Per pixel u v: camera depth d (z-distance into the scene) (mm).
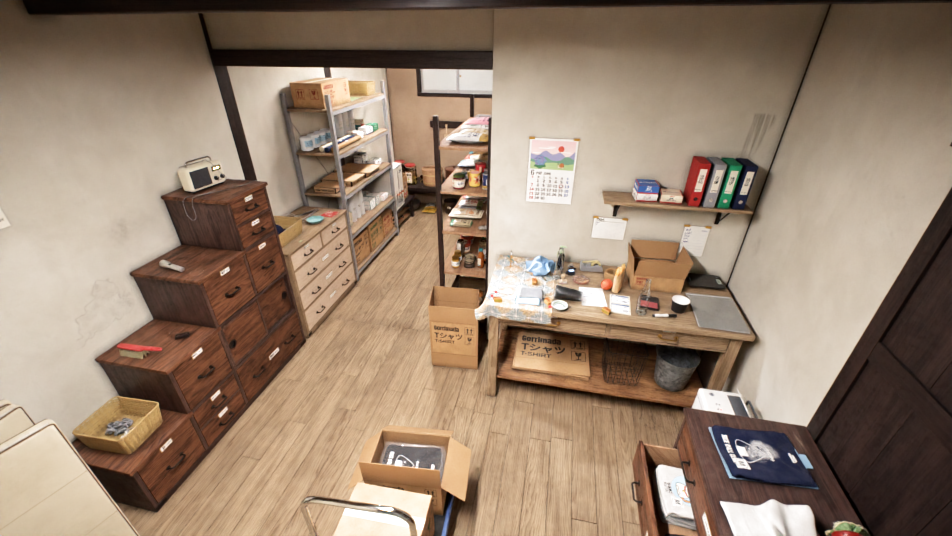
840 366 1680
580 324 2511
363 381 3107
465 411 2858
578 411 2855
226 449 2604
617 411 2854
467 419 2799
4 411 1709
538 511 2262
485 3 1459
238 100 3099
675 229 2718
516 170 2753
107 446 2143
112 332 2379
